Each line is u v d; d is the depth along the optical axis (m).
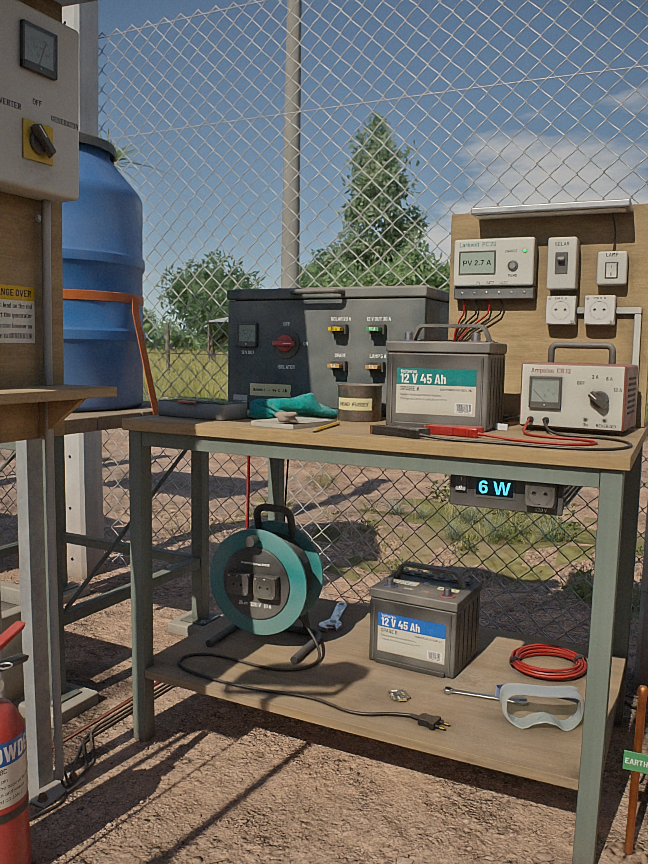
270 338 1.813
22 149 1.188
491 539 3.381
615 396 1.369
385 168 42.808
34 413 1.338
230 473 5.162
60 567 1.729
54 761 1.529
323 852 1.267
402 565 1.723
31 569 1.376
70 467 2.730
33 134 1.195
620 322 1.559
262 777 1.494
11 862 1.151
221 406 1.533
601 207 1.488
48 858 1.229
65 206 1.815
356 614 1.969
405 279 37.903
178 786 1.454
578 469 1.164
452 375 1.424
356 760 1.564
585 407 1.398
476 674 1.609
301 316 1.770
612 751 1.606
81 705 1.739
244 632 1.828
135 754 1.567
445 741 1.326
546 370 1.429
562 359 1.618
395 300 1.662
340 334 1.729
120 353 1.964
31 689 1.401
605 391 1.377
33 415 1.337
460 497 1.288
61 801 1.384
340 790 1.452
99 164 1.921
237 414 1.572
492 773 1.520
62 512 2.524
